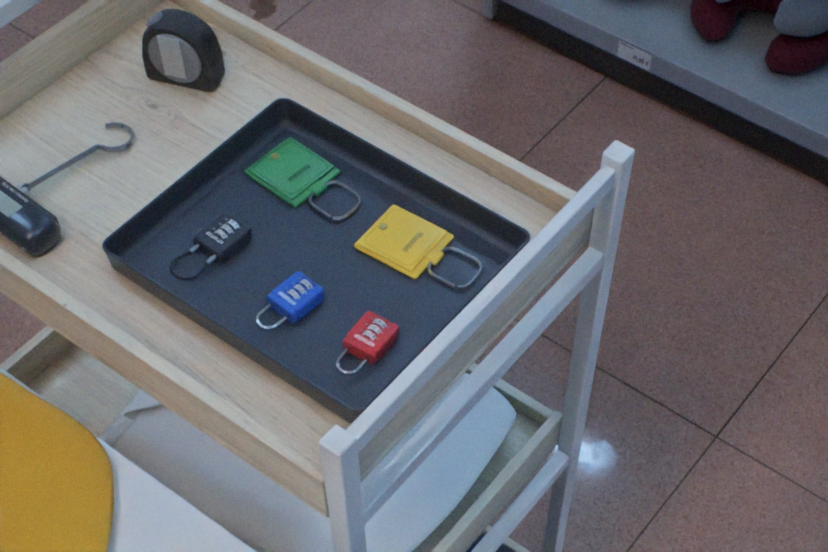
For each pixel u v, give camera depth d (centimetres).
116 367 102.3
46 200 112.7
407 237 108.8
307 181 112.5
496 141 230.8
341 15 250.0
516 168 111.9
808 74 221.4
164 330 104.7
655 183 225.0
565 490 144.6
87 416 140.1
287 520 128.6
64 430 103.2
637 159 228.3
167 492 102.0
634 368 202.6
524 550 166.1
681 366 202.8
